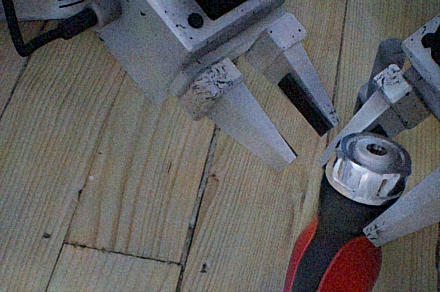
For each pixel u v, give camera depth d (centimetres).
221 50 30.7
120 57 31.7
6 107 55.5
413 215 29.4
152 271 48.0
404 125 32.7
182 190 51.8
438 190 28.8
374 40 61.2
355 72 59.0
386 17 62.9
